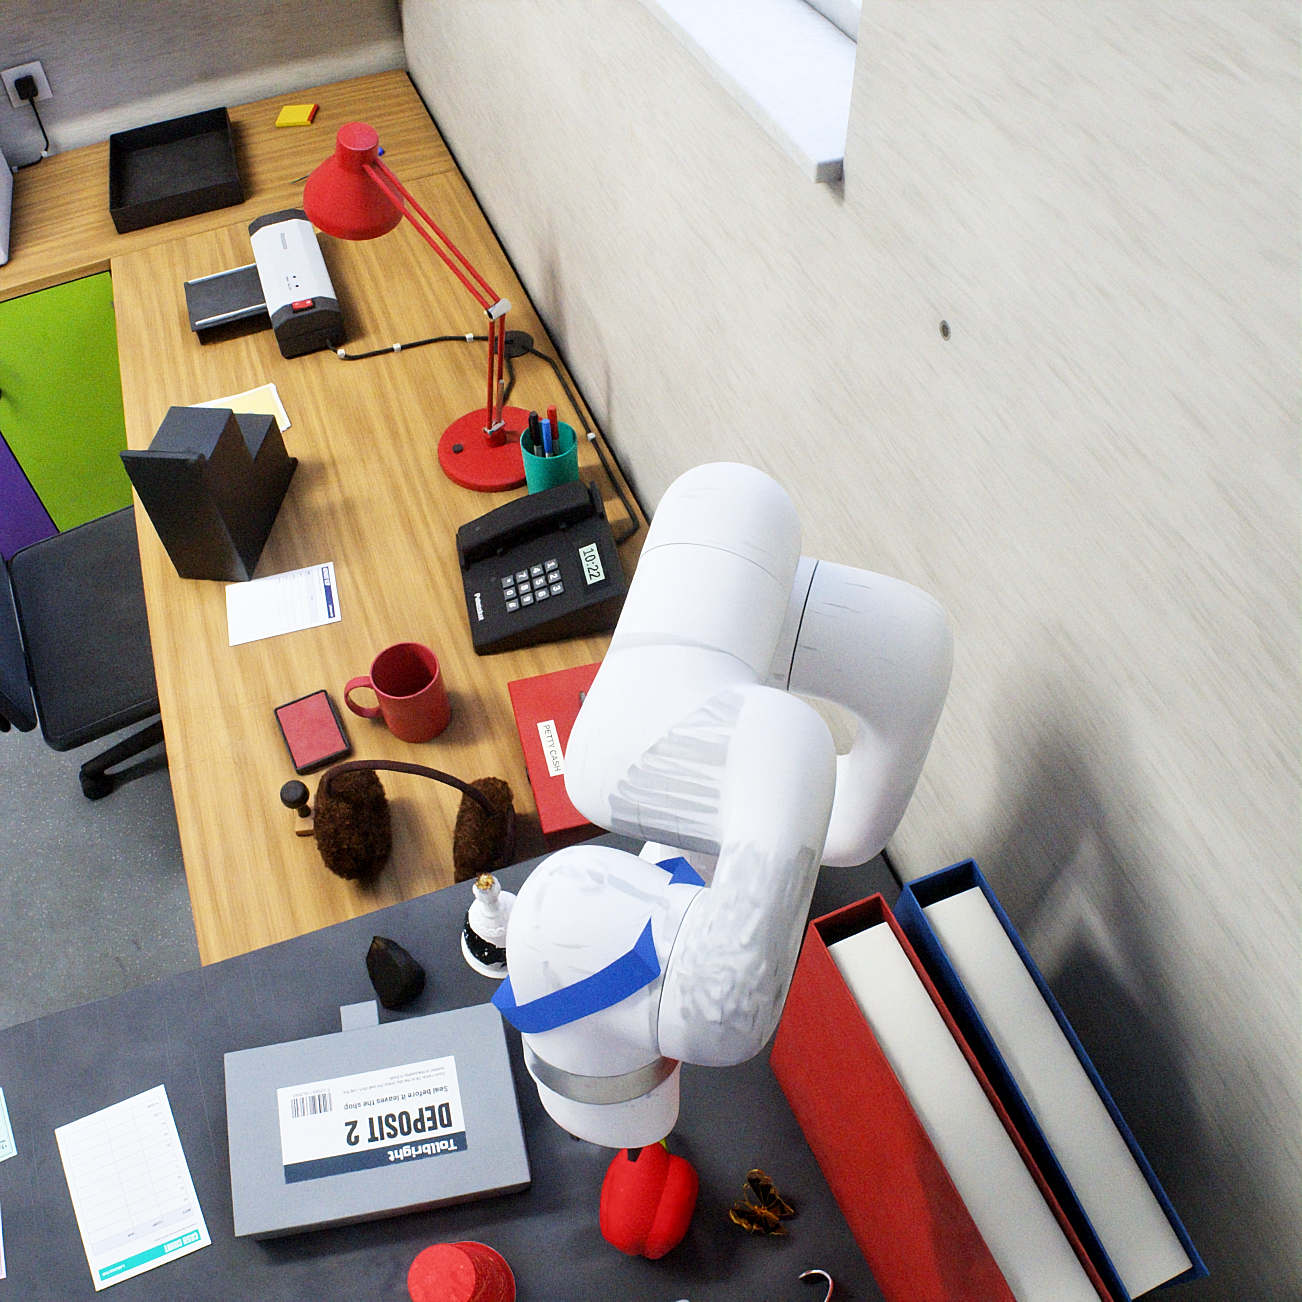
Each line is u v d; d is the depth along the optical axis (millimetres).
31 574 1870
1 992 1898
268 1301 832
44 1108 921
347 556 1514
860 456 864
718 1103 924
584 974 456
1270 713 512
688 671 510
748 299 976
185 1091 932
